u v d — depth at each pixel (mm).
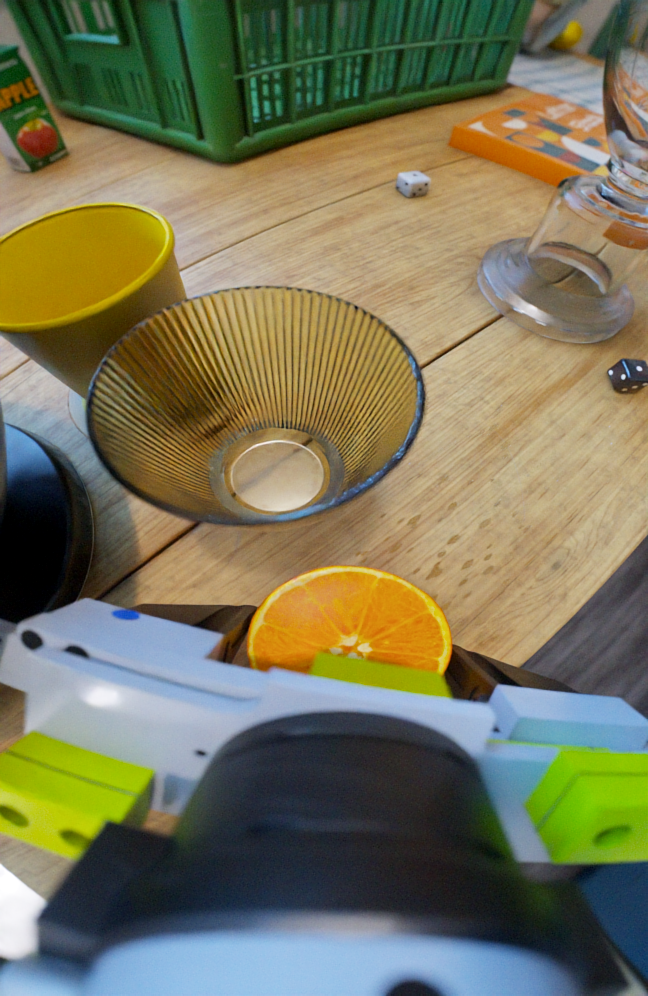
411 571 195
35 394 211
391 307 235
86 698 79
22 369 216
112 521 195
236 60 186
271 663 152
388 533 199
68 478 185
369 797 50
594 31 475
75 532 177
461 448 213
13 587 162
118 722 79
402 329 231
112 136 292
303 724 72
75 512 180
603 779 65
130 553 191
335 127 294
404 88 285
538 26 341
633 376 211
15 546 166
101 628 102
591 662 885
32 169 269
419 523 201
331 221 256
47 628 91
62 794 63
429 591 193
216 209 257
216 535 196
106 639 95
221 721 78
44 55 229
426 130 306
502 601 193
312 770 57
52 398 211
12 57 173
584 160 272
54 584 167
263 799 51
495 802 78
